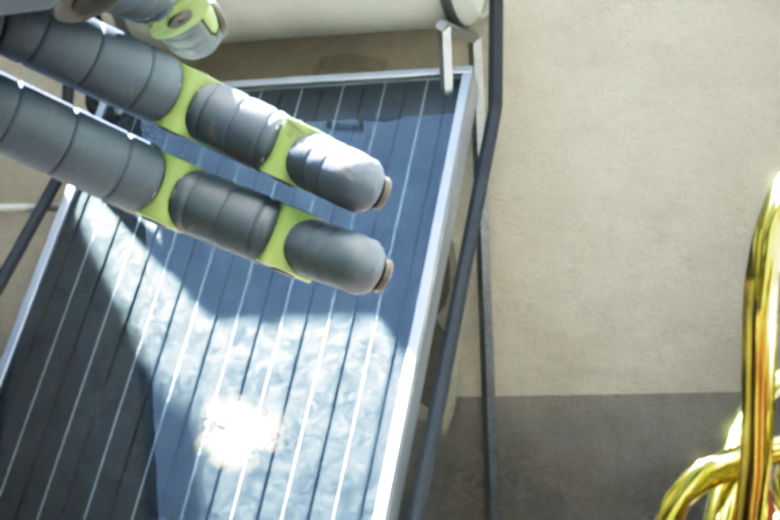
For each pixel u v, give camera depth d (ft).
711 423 15.858
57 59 1.408
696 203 15.846
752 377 0.669
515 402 16.316
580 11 16.071
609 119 16.029
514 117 16.253
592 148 16.075
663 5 15.876
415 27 15.477
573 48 16.097
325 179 1.409
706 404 15.866
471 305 16.400
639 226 15.983
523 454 16.309
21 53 1.399
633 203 15.992
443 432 16.495
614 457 16.092
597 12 16.031
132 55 1.437
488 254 16.001
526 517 16.316
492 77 15.158
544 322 16.229
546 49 16.161
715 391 15.842
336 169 1.403
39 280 14.370
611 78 16.014
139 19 1.438
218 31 1.561
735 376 15.793
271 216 1.450
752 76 15.689
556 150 16.161
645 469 16.022
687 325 15.893
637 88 15.956
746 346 0.669
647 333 15.988
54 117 1.420
